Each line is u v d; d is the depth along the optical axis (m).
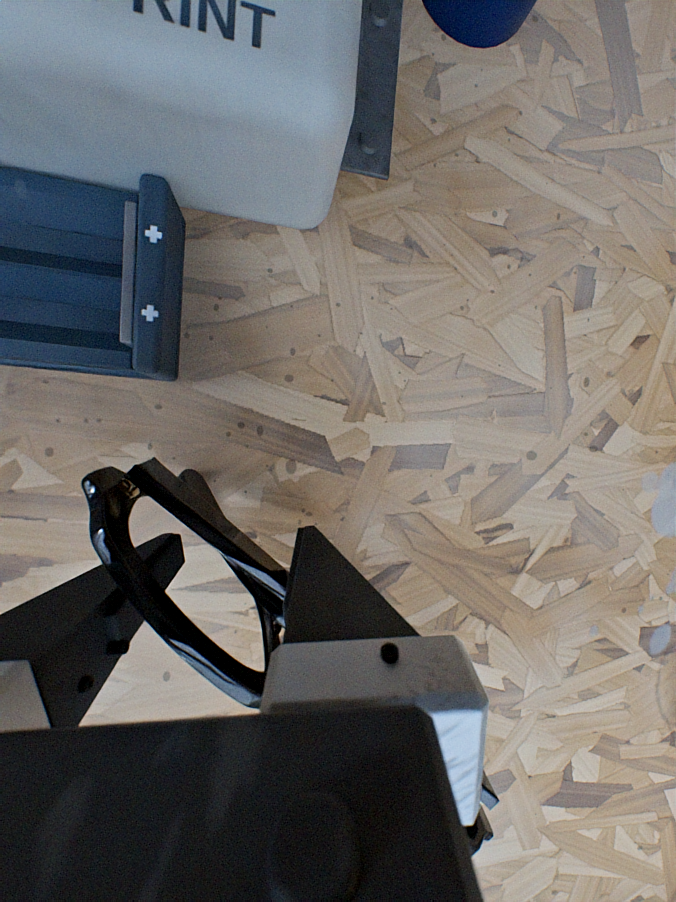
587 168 0.138
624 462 0.151
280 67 0.069
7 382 0.106
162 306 0.094
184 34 0.065
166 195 0.092
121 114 0.075
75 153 0.087
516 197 0.133
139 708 0.119
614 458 0.150
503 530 0.142
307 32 0.069
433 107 0.125
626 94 0.139
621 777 0.161
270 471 0.122
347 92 0.074
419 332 0.129
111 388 0.111
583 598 0.151
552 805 0.155
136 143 0.082
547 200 0.136
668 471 0.155
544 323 0.139
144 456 0.114
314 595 0.068
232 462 0.120
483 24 0.119
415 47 0.123
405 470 0.132
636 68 0.139
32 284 0.097
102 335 0.103
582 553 0.150
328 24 0.070
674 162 0.146
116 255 0.103
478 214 0.131
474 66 0.127
